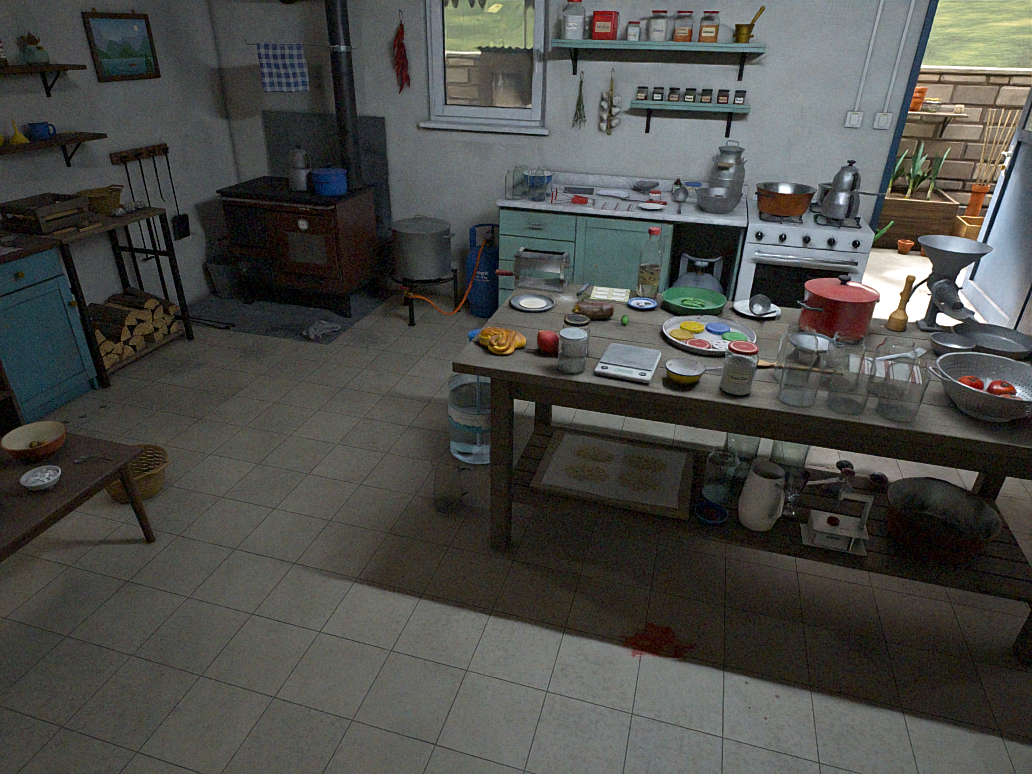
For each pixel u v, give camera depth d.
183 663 2.029
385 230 4.746
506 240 3.915
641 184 4.060
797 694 1.973
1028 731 1.881
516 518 2.662
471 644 2.112
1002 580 2.125
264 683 1.972
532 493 2.480
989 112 5.910
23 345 3.088
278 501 2.729
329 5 3.897
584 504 2.428
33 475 2.125
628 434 3.235
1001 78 5.958
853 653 2.108
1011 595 2.070
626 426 3.301
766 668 2.052
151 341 3.890
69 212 3.366
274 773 1.735
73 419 3.262
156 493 2.755
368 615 2.208
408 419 3.321
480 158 4.345
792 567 2.445
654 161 4.055
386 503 2.731
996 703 1.959
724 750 1.814
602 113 3.961
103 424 3.227
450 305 4.705
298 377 3.697
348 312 4.445
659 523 2.341
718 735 1.853
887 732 1.870
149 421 3.259
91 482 2.158
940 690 1.994
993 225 4.789
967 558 2.168
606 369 2.009
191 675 1.992
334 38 3.974
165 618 2.181
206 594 2.276
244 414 3.334
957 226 6.027
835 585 2.369
